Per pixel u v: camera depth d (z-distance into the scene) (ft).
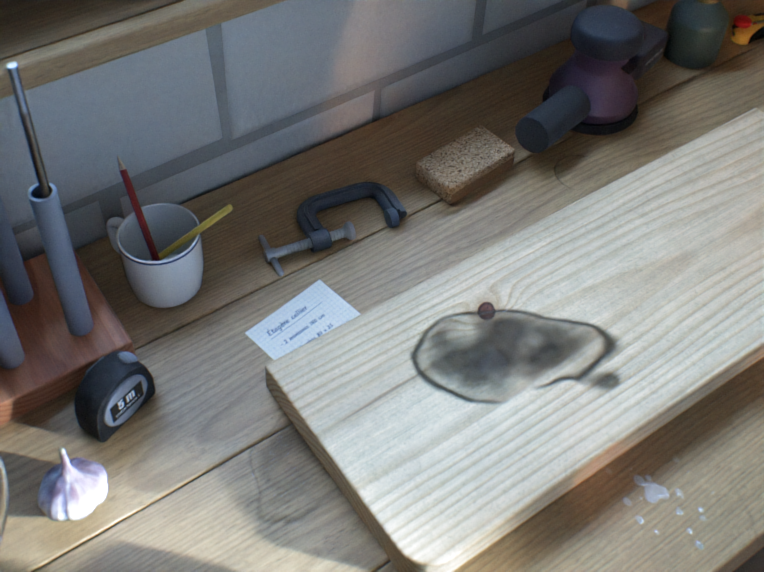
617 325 3.211
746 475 2.970
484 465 2.830
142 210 3.355
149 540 2.774
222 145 3.710
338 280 3.480
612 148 4.030
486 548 2.781
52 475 2.775
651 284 3.343
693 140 3.894
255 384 3.156
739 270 3.400
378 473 2.802
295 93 3.754
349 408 2.955
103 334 3.164
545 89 4.271
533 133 3.835
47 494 2.745
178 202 3.754
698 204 3.631
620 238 3.495
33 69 2.923
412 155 3.968
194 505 2.852
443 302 3.261
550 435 2.907
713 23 4.278
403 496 2.753
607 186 3.687
